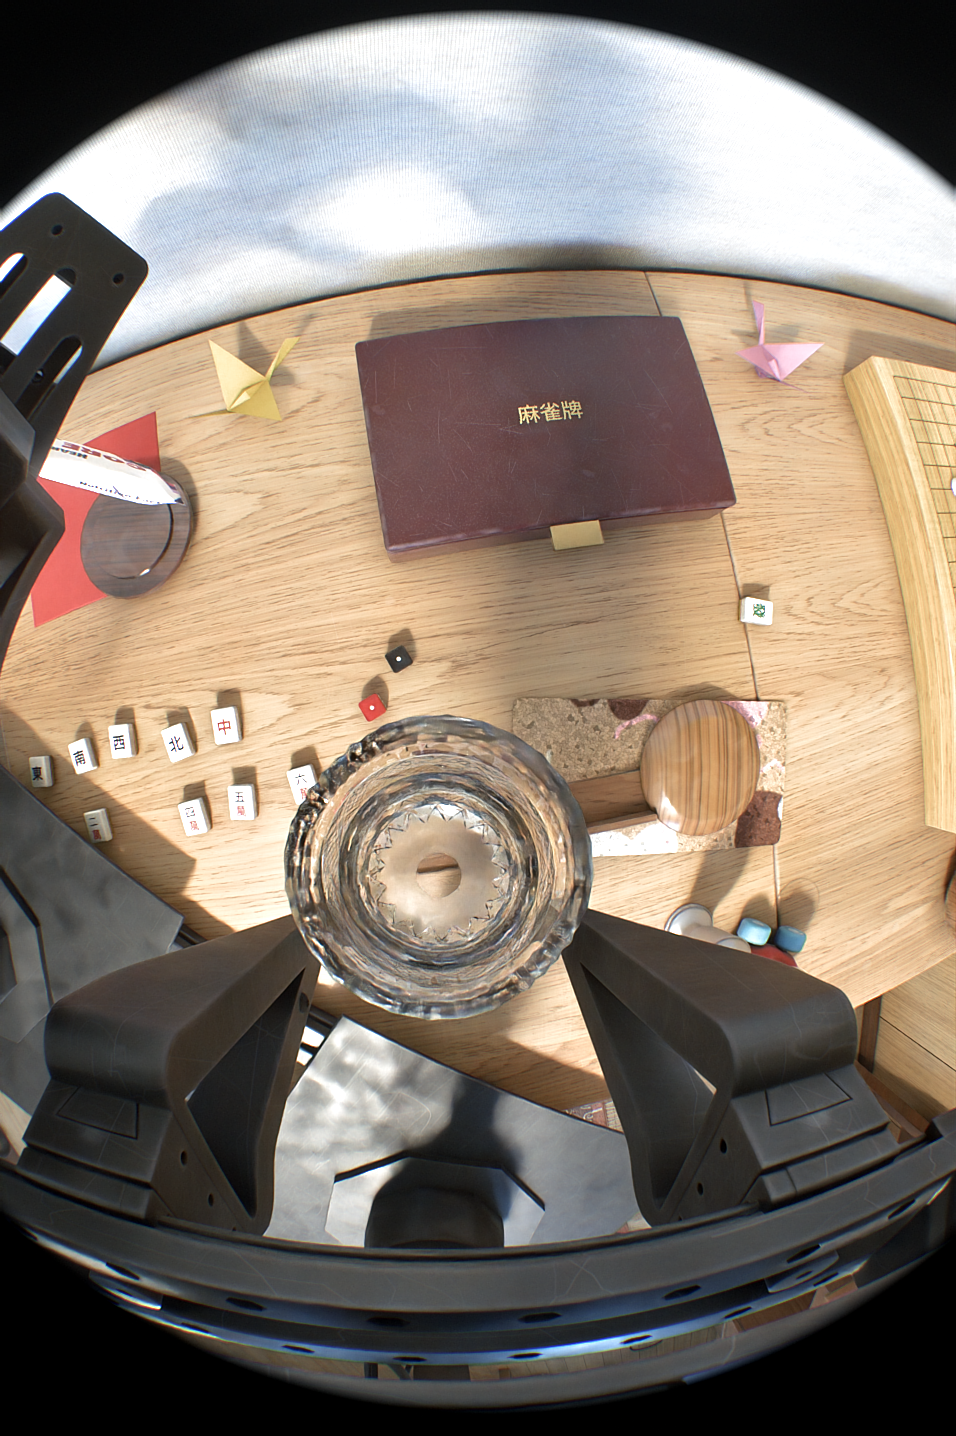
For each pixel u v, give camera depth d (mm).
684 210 415
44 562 78
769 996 73
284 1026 105
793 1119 58
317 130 267
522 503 449
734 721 503
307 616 491
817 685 532
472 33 192
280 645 490
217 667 486
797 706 530
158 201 286
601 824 493
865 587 534
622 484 455
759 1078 63
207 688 486
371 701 482
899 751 544
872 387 483
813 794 536
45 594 467
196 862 490
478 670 505
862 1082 61
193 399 473
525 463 448
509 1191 469
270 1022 105
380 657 498
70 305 96
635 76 237
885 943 553
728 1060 65
